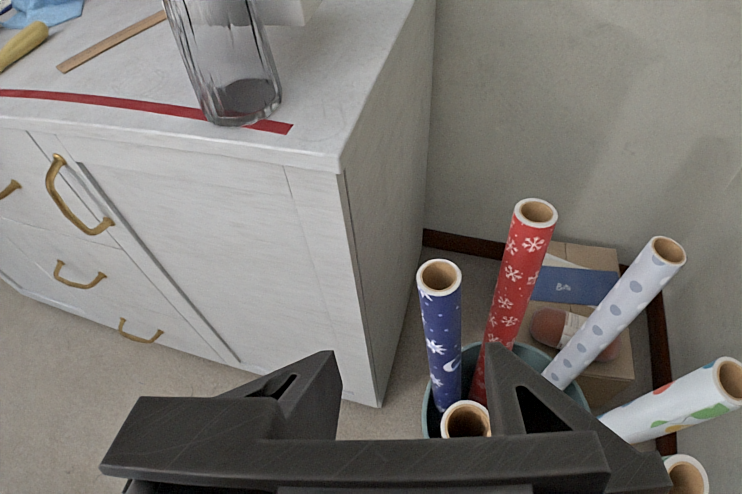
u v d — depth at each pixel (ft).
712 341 2.764
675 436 2.937
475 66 2.817
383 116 1.693
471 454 0.202
